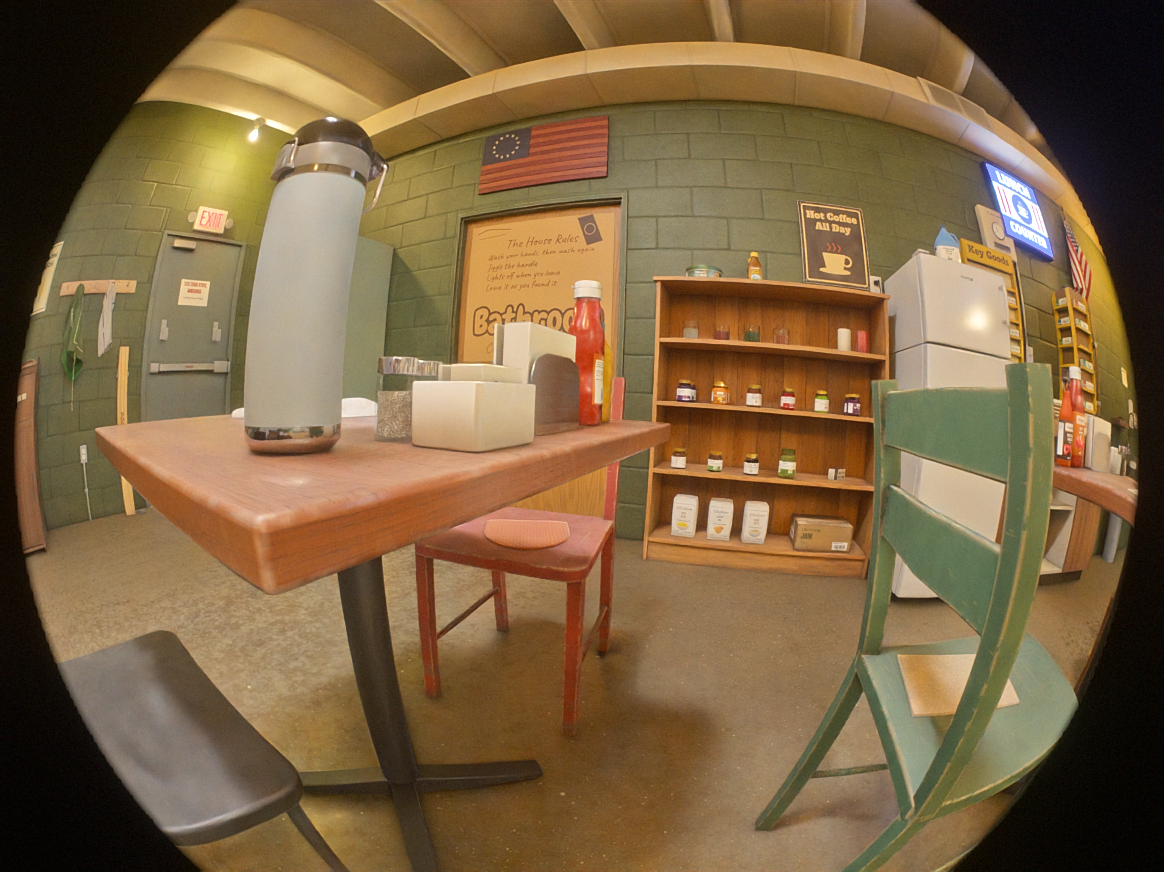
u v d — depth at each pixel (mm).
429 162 2826
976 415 256
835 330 2097
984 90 930
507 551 1002
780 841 554
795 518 2131
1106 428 365
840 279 2057
